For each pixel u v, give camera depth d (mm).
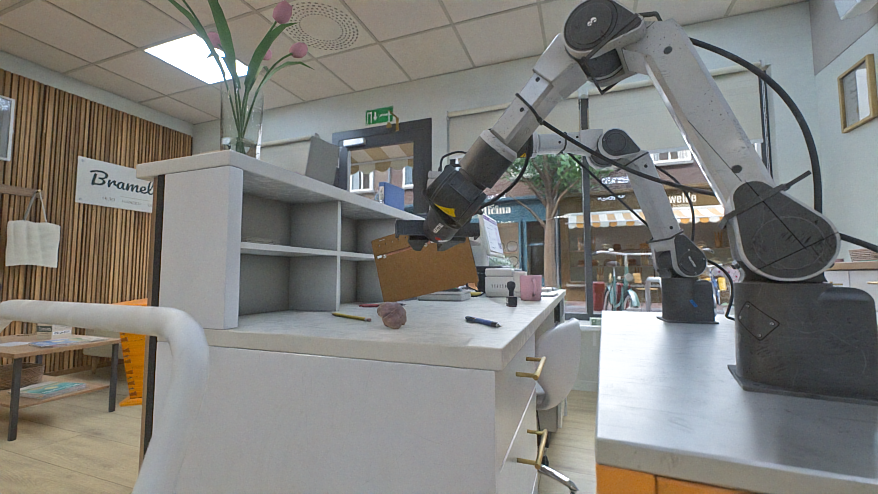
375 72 3319
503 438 546
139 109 3915
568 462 1713
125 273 3718
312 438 572
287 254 927
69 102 3350
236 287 677
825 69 2320
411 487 511
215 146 4297
